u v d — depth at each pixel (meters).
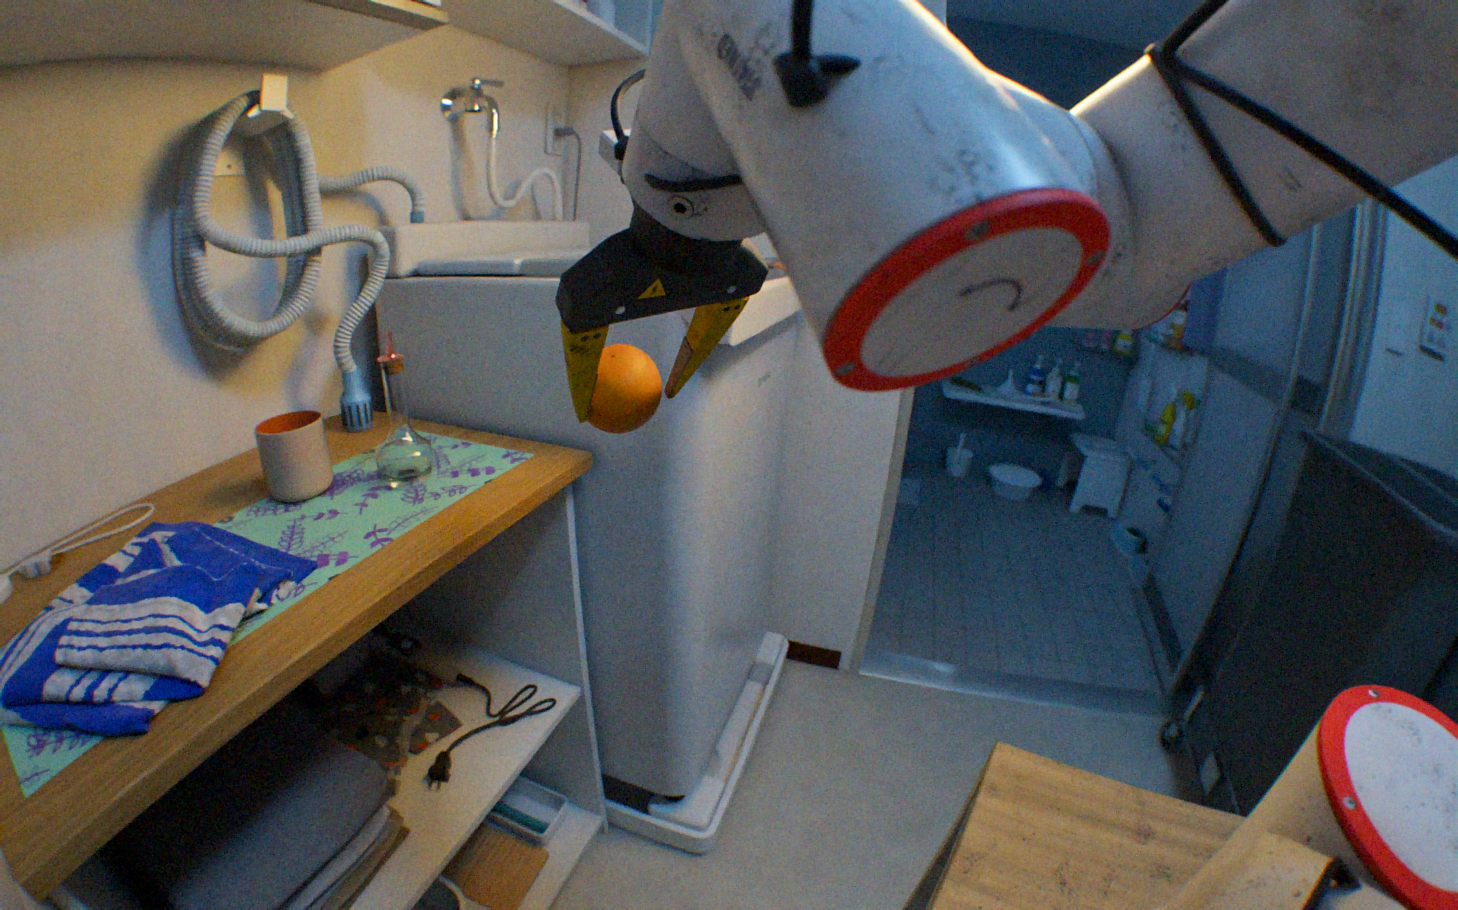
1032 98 0.124
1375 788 0.076
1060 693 1.325
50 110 0.248
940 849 0.404
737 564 0.929
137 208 0.407
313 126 0.618
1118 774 1.046
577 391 0.376
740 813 1.036
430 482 0.579
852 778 1.121
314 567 0.405
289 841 0.381
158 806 0.338
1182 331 1.757
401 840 0.519
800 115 0.120
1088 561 1.981
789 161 0.124
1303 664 0.640
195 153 0.429
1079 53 1.961
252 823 0.380
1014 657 1.486
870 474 1.259
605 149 0.302
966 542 2.121
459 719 0.721
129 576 0.295
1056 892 0.244
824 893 0.860
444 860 0.515
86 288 0.368
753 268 0.321
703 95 0.167
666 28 0.173
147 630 0.248
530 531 0.735
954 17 2.101
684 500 0.694
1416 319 0.651
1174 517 1.532
